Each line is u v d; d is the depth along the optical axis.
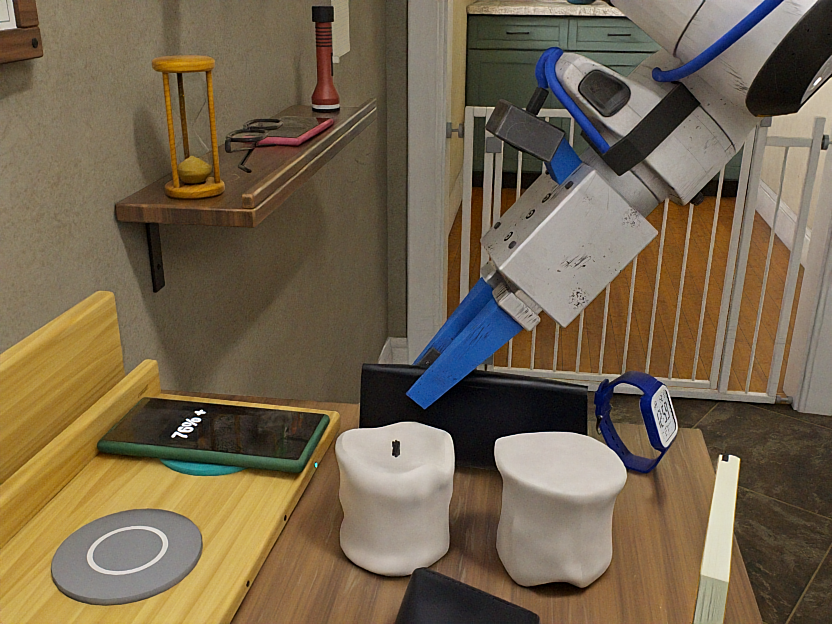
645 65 0.565
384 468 0.510
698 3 0.460
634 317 2.923
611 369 2.548
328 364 1.706
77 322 0.637
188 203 0.798
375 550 0.524
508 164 4.449
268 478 0.596
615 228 0.559
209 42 1.005
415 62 2.111
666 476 0.634
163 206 0.792
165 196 0.821
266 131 0.922
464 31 4.135
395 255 2.321
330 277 1.679
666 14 0.476
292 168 0.893
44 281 0.694
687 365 2.577
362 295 2.010
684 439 0.683
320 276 1.599
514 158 4.443
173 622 0.466
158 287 0.895
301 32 1.380
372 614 0.498
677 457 0.658
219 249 1.076
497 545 0.537
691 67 0.479
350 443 0.531
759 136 2.095
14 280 0.653
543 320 2.894
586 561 0.506
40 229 0.684
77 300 0.746
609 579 0.528
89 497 0.573
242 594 0.500
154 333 0.903
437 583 0.483
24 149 0.656
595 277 0.568
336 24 1.599
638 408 2.326
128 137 0.821
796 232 2.168
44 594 0.485
